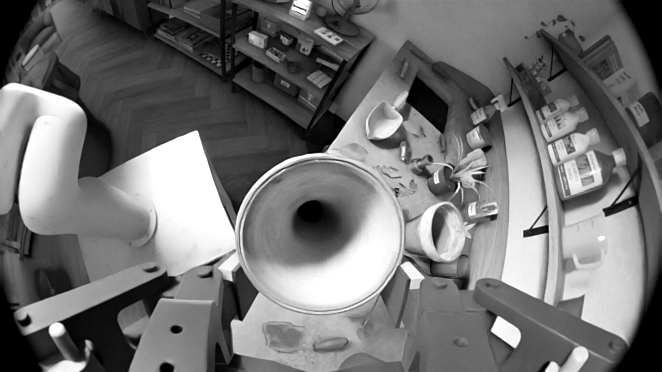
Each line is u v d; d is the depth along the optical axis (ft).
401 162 1.816
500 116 2.482
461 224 1.338
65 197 0.296
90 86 2.811
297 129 4.927
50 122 0.210
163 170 1.205
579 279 0.587
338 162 0.216
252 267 0.205
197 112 4.098
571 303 0.440
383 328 1.275
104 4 2.291
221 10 2.608
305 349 1.050
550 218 0.805
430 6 2.214
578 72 0.816
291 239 0.294
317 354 1.061
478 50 2.364
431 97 2.716
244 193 4.020
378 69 3.776
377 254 0.242
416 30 2.706
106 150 2.727
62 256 1.617
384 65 3.631
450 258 1.230
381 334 1.253
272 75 4.542
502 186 1.894
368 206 0.249
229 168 4.048
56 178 0.252
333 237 0.325
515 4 1.323
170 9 2.929
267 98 4.292
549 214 0.825
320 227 0.397
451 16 2.168
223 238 1.252
